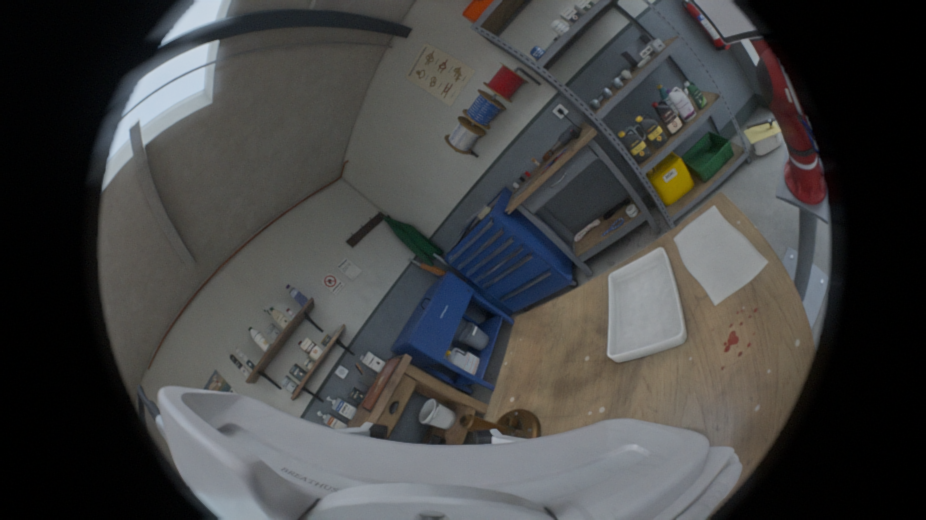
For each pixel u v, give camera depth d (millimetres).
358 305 1819
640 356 264
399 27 1060
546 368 443
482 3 748
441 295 1782
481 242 1697
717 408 93
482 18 784
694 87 559
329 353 1459
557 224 1773
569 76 1122
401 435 1369
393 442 67
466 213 2144
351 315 1736
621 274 413
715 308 185
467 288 1968
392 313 1963
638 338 295
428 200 2203
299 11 408
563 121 1344
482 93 1241
